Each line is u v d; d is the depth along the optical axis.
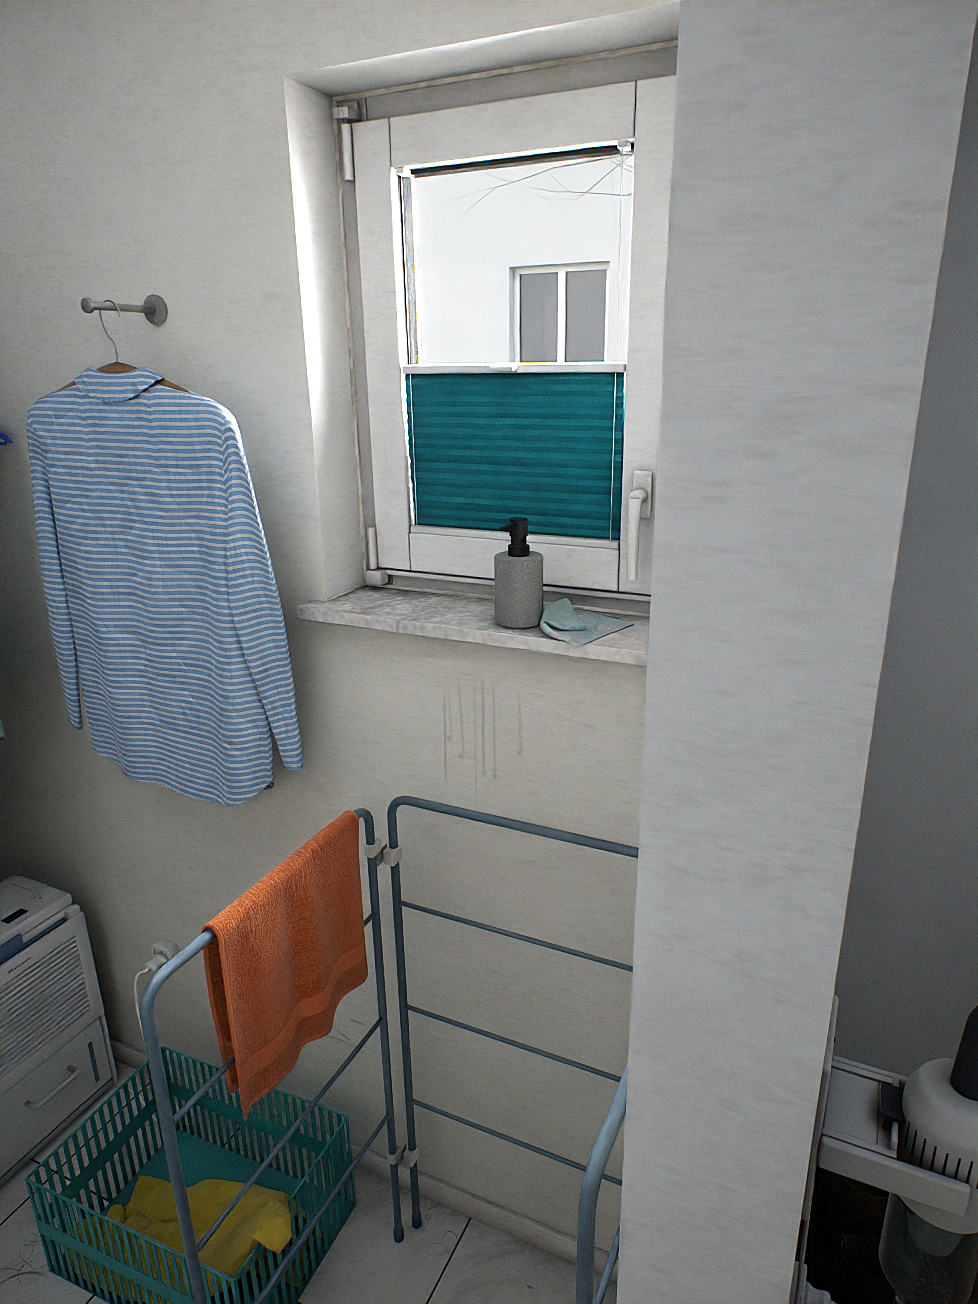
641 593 1.309
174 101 1.278
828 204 0.372
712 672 0.461
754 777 0.469
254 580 1.366
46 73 1.361
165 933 1.941
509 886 1.468
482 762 1.412
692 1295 0.611
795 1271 1.289
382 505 1.458
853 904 1.741
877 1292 1.474
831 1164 0.867
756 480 0.421
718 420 0.420
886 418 0.388
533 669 1.315
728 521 0.433
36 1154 1.926
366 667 1.455
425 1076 1.712
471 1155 1.726
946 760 1.576
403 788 1.503
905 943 1.719
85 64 1.325
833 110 0.361
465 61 1.148
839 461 0.402
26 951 1.817
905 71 0.347
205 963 1.108
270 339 1.335
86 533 1.459
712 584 0.446
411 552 1.463
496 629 1.279
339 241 1.355
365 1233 1.742
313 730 1.552
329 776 1.570
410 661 1.411
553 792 1.370
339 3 1.129
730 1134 0.552
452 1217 1.772
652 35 1.064
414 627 1.326
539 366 1.266
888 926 1.723
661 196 1.126
